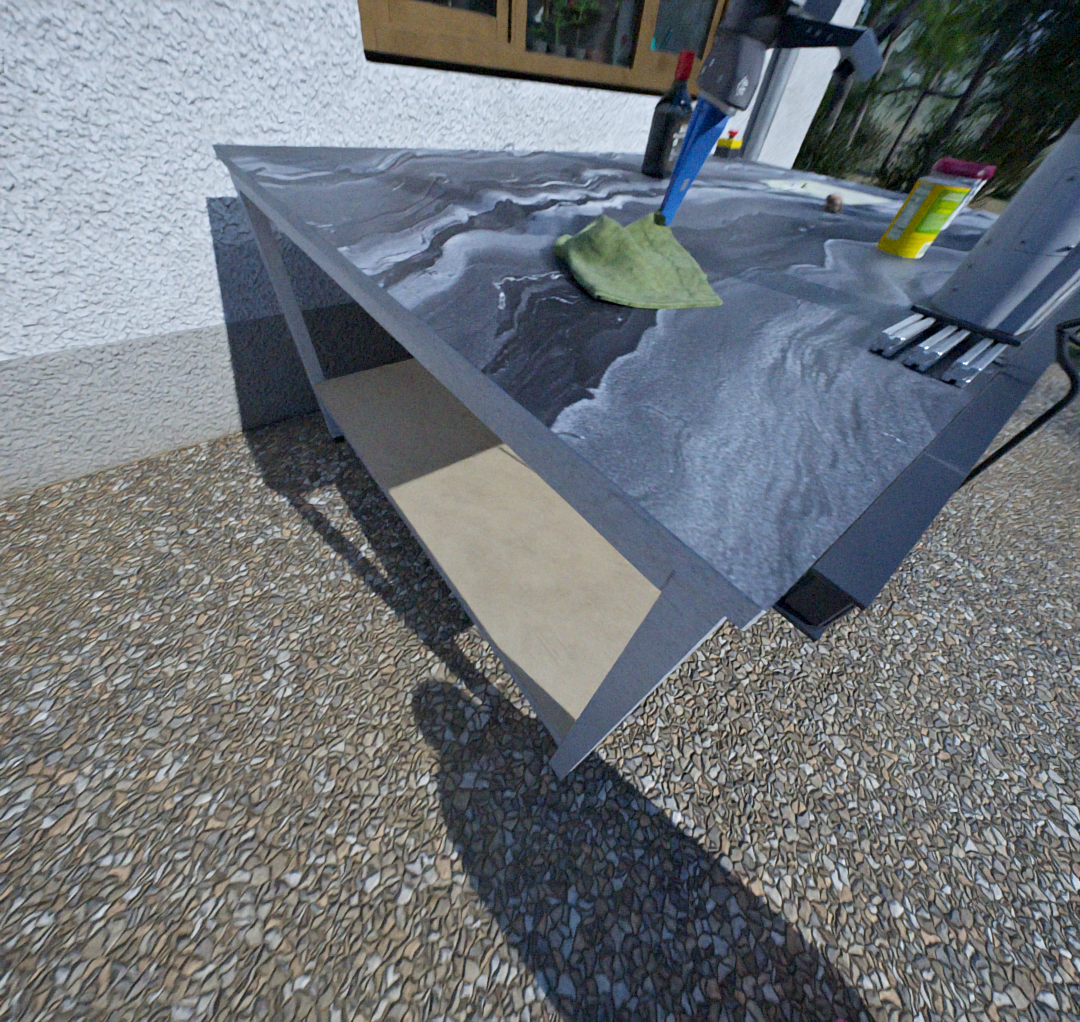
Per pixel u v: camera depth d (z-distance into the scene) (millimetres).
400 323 398
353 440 1030
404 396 1183
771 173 1365
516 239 554
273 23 868
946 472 279
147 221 935
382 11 978
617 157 1269
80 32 740
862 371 371
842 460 272
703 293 458
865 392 343
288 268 1156
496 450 1056
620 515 243
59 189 833
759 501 237
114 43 768
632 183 960
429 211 612
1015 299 387
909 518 243
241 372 1244
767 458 266
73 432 1086
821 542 219
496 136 1275
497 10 1109
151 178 899
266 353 1253
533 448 312
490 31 1129
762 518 227
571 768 644
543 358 330
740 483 246
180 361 1133
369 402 1147
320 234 491
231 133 930
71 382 1022
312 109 985
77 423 1080
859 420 310
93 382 1048
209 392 1225
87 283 939
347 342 1386
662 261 474
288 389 1363
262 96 924
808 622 233
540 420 271
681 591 243
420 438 1060
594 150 1510
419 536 849
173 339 1093
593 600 779
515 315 383
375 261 446
